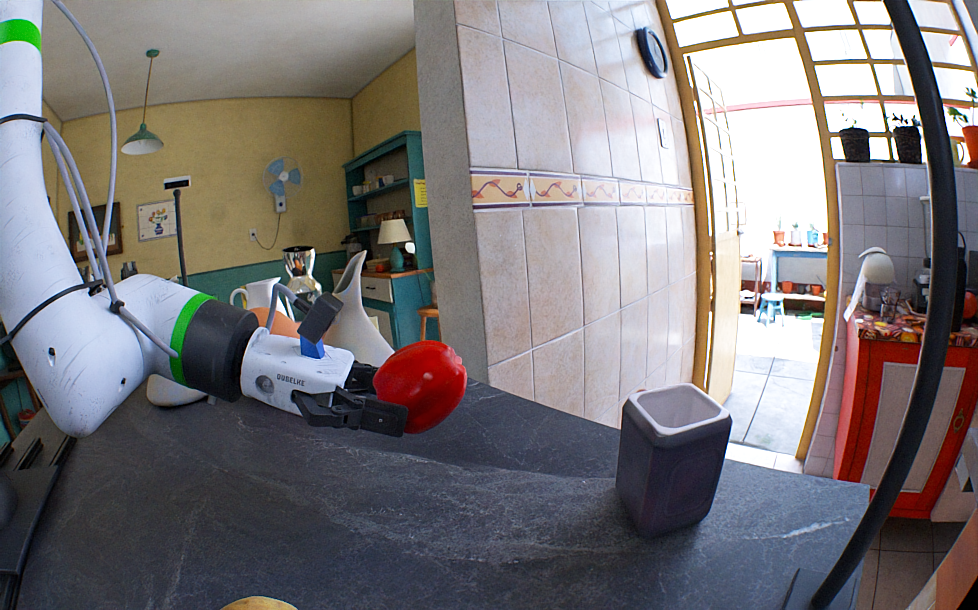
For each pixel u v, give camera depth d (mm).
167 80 2067
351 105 3738
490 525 303
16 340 128
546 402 872
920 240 635
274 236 3338
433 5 690
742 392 1984
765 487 257
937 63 380
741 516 234
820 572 124
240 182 3067
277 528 287
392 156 3175
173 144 2570
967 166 399
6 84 90
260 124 3125
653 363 1281
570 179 891
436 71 719
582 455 399
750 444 1452
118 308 235
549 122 835
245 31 1868
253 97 3032
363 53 2700
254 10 1665
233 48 2030
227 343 301
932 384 70
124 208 2311
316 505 332
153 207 2508
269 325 380
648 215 1189
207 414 532
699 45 1319
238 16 1663
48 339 151
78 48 1046
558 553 255
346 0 1860
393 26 2330
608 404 1074
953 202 57
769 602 133
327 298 349
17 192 130
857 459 611
